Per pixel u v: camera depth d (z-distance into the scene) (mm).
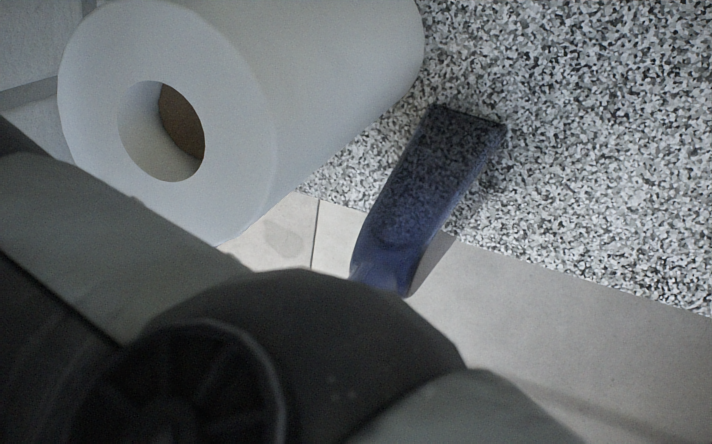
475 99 435
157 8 231
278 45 252
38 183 70
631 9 381
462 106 440
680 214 421
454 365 54
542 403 1603
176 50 236
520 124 432
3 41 339
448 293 1563
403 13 394
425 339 51
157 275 58
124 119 263
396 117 460
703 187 409
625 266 448
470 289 1537
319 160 300
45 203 66
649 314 1409
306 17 285
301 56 265
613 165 422
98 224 64
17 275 59
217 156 249
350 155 486
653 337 1428
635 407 1517
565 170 434
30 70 361
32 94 370
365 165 485
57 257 60
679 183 413
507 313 1530
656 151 409
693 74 384
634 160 416
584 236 449
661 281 444
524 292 1491
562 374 1548
